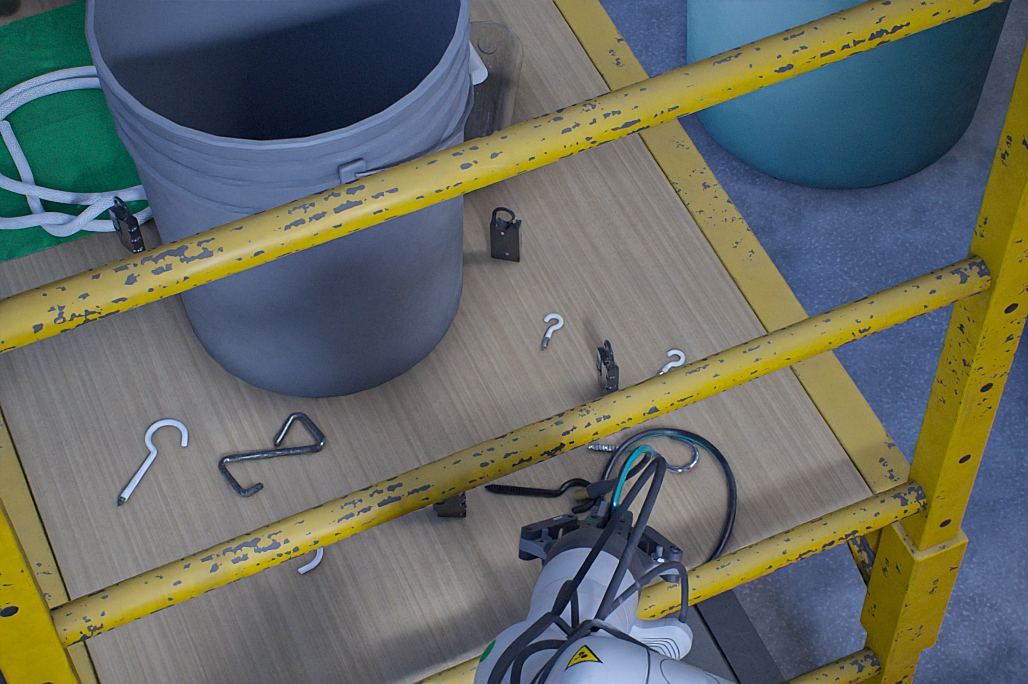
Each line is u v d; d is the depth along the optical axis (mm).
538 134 1075
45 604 1220
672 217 1918
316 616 1671
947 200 3041
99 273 1022
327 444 1771
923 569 1709
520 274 1880
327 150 1512
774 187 3062
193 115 1801
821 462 1753
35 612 1196
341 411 1792
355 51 1806
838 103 2887
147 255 1029
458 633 1659
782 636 2613
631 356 1823
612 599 997
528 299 1863
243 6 1757
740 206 3041
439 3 1674
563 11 2085
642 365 1817
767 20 2804
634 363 1818
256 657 1650
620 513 1195
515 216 1842
